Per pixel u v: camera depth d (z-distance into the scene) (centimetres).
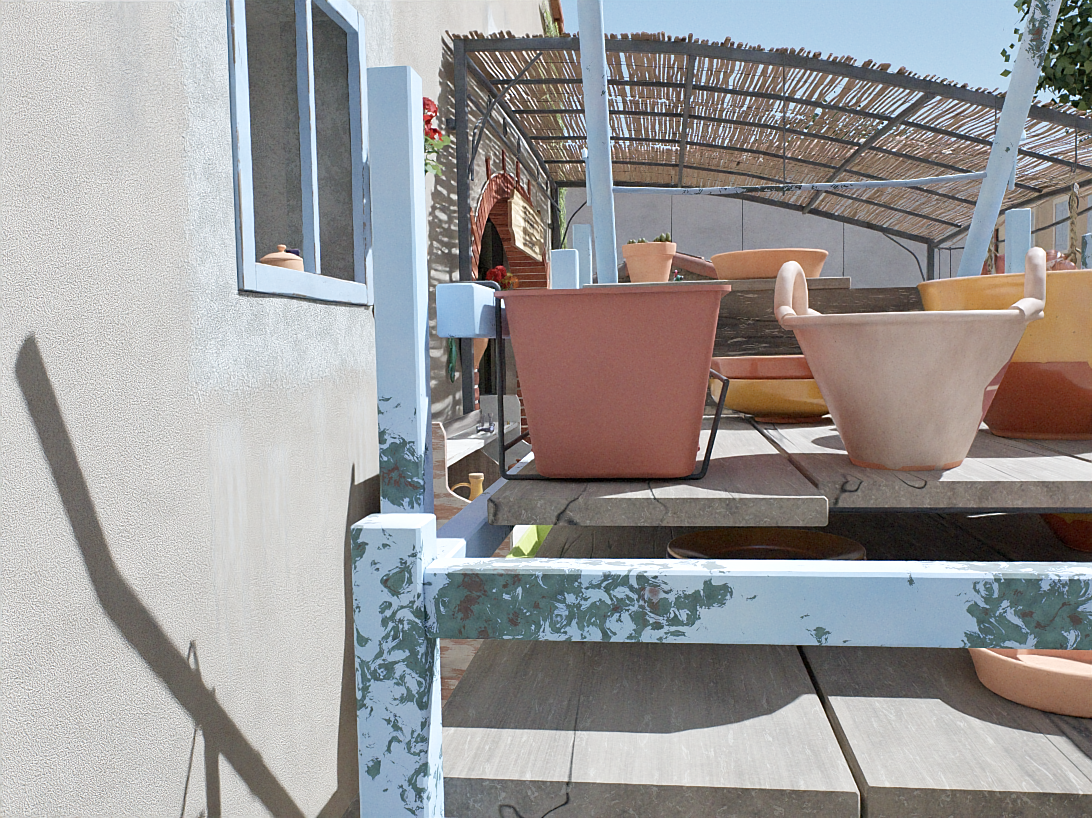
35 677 118.5
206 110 164.7
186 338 156.9
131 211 141.1
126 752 138.1
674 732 64.8
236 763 173.2
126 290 139.5
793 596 51.0
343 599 231.6
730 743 62.9
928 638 50.3
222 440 169.3
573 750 62.3
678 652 81.4
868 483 76.0
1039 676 65.9
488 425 350.4
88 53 131.0
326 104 252.9
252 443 181.5
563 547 124.2
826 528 133.6
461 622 53.4
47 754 120.6
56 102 123.9
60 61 124.8
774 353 151.9
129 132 140.8
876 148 448.7
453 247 357.8
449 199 352.0
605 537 130.0
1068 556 113.5
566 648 83.1
